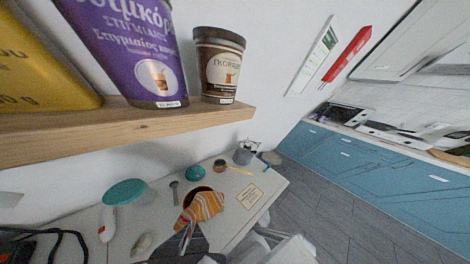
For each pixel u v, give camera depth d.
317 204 1.075
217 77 0.157
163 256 0.122
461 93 0.777
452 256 0.839
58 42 0.116
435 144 0.942
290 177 1.340
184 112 0.141
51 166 0.192
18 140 0.071
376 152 0.906
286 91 0.505
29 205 0.218
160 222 0.303
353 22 0.419
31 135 0.073
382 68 0.823
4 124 0.075
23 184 0.188
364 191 1.093
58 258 0.229
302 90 0.606
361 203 1.148
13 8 0.071
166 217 0.315
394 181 0.903
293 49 0.334
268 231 0.568
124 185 0.273
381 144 0.837
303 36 0.319
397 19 0.689
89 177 0.250
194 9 0.155
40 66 0.079
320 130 1.147
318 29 0.334
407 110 0.971
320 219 0.954
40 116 0.089
